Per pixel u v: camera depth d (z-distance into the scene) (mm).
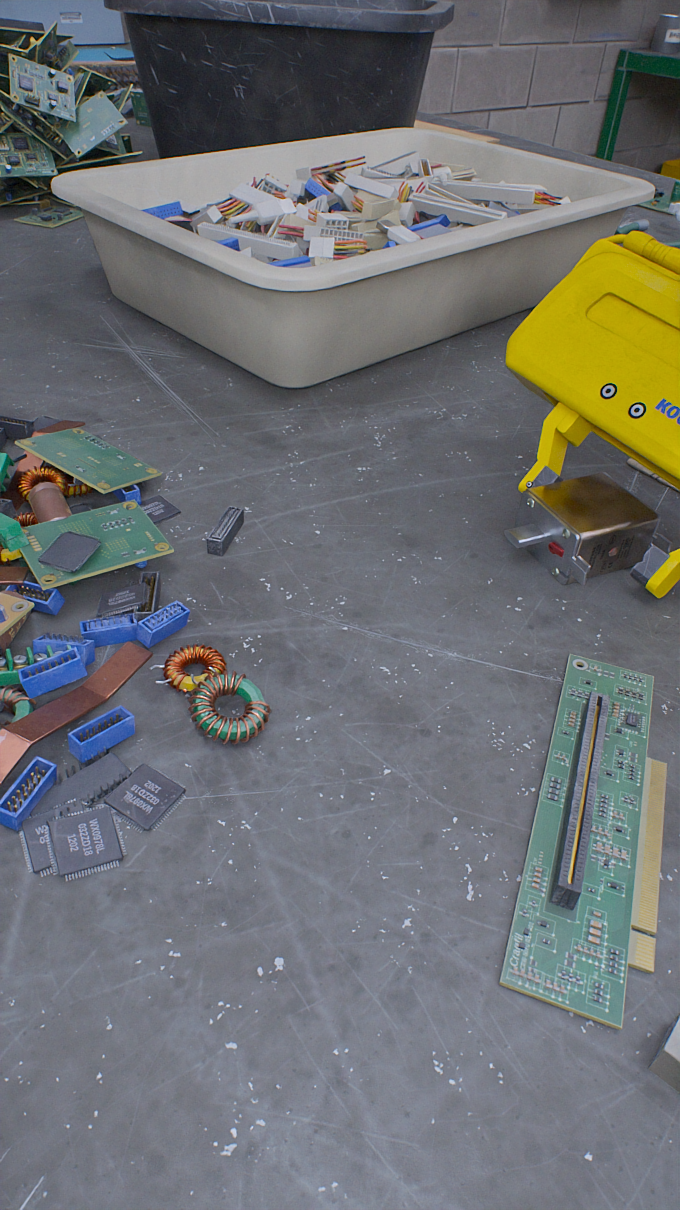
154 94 895
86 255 718
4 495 416
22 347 561
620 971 237
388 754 299
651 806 283
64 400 503
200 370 546
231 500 425
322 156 734
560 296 403
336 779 289
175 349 570
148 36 850
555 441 403
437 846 270
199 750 296
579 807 268
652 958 240
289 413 504
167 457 456
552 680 333
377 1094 211
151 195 639
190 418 493
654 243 395
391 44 816
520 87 2991
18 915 245
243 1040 220
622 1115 210
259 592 368
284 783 287
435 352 588
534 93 3045
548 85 3065
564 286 404
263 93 865
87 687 314
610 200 614
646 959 240
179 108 893
